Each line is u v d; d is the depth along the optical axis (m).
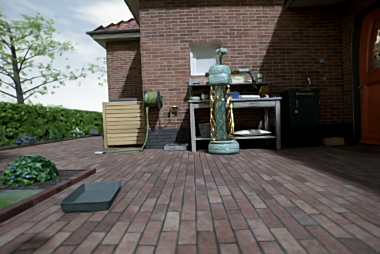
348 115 3.537
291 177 1.640
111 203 1.166
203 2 3.548
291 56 3.584
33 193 1.326
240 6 3.547
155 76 3.611
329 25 3.556
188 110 3.637
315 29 3.559
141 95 5.721
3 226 0.973
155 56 3.594
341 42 3.567
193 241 0.797
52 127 6.221
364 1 3.225
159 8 3.557
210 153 2.886
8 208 1.058
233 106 3.094
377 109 3.058
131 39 5.589
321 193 1.254
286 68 3.597
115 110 3.931
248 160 2.380
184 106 3.634
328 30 3.560
